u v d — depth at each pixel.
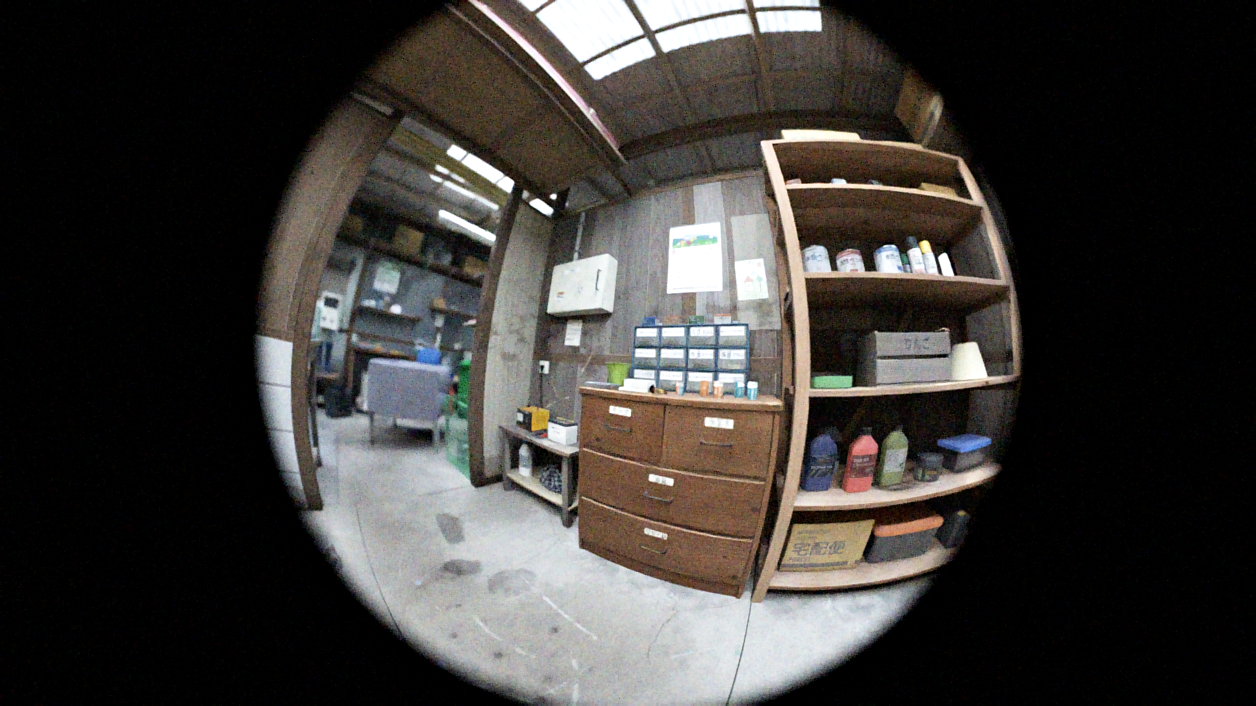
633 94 1.296
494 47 0.445
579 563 0.757
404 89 0.464
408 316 2.412
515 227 1.554
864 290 0.660
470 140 0.991
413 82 0.455
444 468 1.298
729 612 0.474
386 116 0.523
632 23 0.702
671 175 2.284
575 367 1.537
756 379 1.058
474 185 1.555
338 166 0.401
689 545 0.670
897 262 0.540
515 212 1.535
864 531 0.459
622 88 1.244
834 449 0.614
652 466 0.795
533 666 0.217
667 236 1.394
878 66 0.448
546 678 0.187
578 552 0.833
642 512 0.771
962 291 0.400
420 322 2.715
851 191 0.613
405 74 0.384
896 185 0.673
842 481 0.629
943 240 0.573
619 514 0.808
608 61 0.991
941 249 0.619
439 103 0.658
